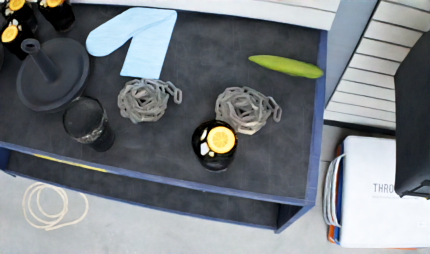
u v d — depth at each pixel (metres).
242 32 0.913
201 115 0.830
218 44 0.900
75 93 0.788
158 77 0.864
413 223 1.133
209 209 1.246
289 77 0.863
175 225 1.327
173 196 1.264
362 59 0.972
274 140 0.806
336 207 1.260
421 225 1.128
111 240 1.305
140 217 1.339
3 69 0.893
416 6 0.731
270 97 0.827
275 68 0.848
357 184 1.178
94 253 1.285
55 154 0.804
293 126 0.817
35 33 0.934
